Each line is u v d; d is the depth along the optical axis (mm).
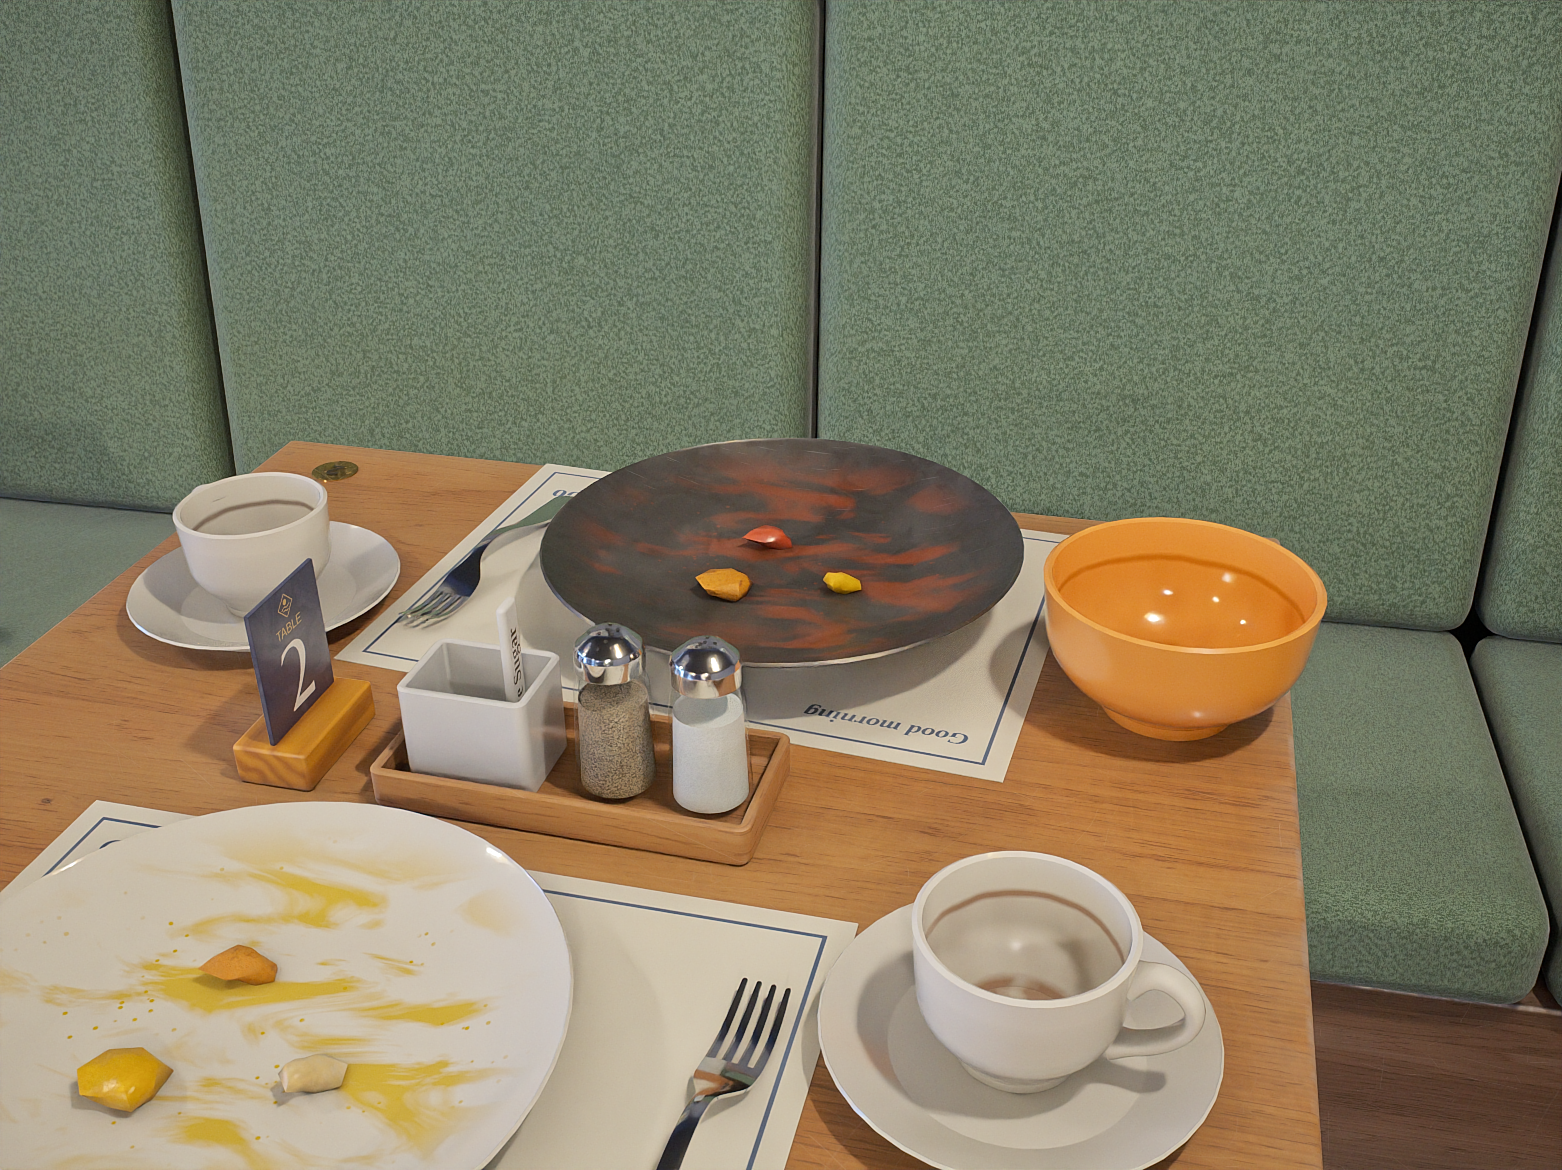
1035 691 828
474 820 732
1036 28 1281
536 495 1042
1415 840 1163
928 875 697
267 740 757
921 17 1297
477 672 767
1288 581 803
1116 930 585
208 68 1444
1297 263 1311
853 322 1411
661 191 1401
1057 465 1423
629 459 1511
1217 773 762
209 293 1565
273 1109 572
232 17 1420
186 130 1501
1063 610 758
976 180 1339
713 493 984
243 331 1544
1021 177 1330
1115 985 542
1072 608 754
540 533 993
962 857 708
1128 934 572
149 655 869
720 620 863
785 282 1412
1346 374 1338
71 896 657
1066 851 711
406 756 763
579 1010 626
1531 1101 1186
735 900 684
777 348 1436
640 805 735
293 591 754
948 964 608
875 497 976
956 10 1289
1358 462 1365
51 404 1625
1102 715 807
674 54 1351
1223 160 1291
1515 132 1237
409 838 688
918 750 781
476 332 1492
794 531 956
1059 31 1278
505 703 714
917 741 788
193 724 808
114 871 670
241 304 1533
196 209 1530
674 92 1363
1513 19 1207
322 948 646
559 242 1439
